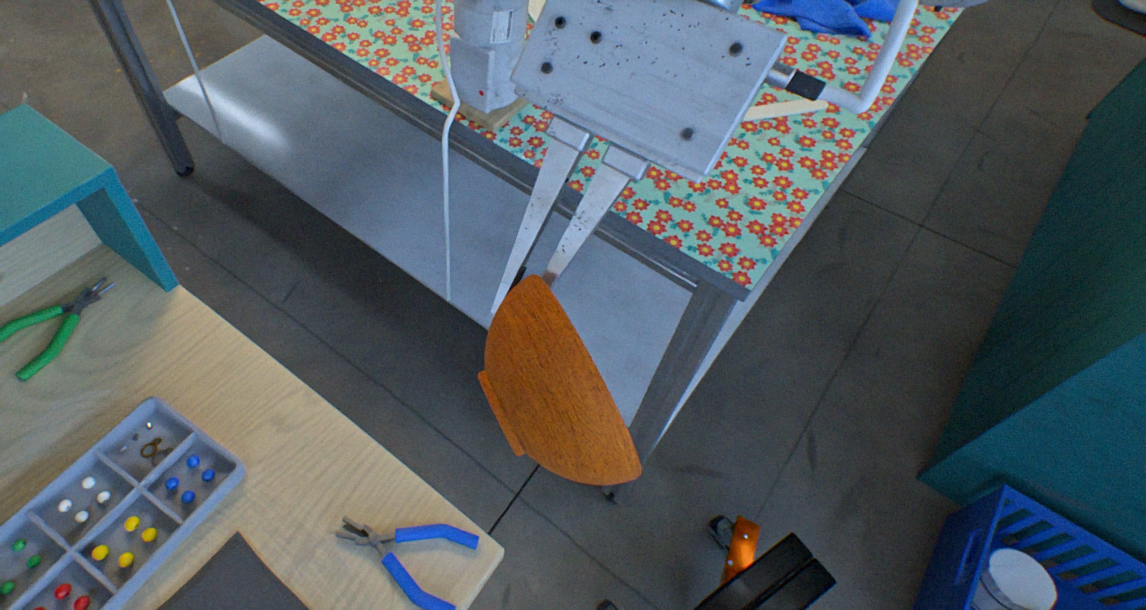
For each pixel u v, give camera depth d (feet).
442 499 2.266
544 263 4.994
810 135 3.104
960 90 7.429
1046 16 8.186
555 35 1.226
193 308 2.670
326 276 5.801
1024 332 4.816
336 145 5.644
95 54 7.366
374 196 5.329
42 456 2.327
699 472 4.907
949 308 5.811
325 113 5.865
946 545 4.546
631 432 3.952
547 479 4.837
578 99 1.221
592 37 1.196
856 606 4.466
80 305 2.631
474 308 4.744
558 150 1.276
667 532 4.663
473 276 4.905
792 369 5.421
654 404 3.670
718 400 5.241
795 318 5.701
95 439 2.362
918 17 3.625
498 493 4.770
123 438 2.346
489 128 3.056
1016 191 6.600
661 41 1.169
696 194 2.878
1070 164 6.528
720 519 4.535
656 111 1.179
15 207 2.093
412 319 5.574
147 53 7.416
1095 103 7.329
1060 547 4.370
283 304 5.624
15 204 2.100
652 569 4.527
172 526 2.188
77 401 2.440
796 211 2.836
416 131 5.775
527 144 3.028
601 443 1.091
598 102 1.210
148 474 2.234
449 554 2.169
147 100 5.699
